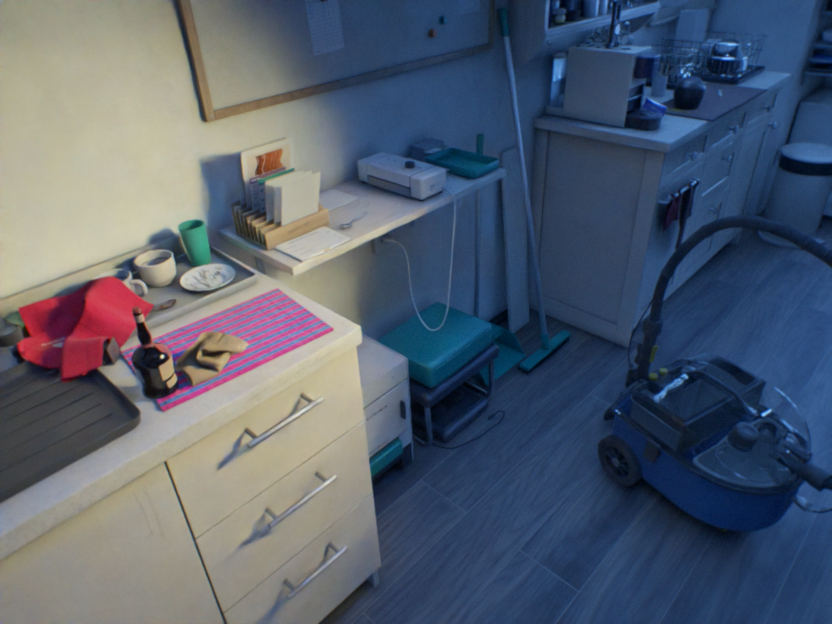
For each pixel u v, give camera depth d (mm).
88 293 1194
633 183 2263
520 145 2193
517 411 2283
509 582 1694
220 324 1218
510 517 1879
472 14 1932
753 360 2482
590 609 1618
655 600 1632
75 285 1320
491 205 2411
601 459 1999
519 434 2180
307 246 1431
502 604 1640
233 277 1348
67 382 1079
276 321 1219
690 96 2357
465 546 1798
